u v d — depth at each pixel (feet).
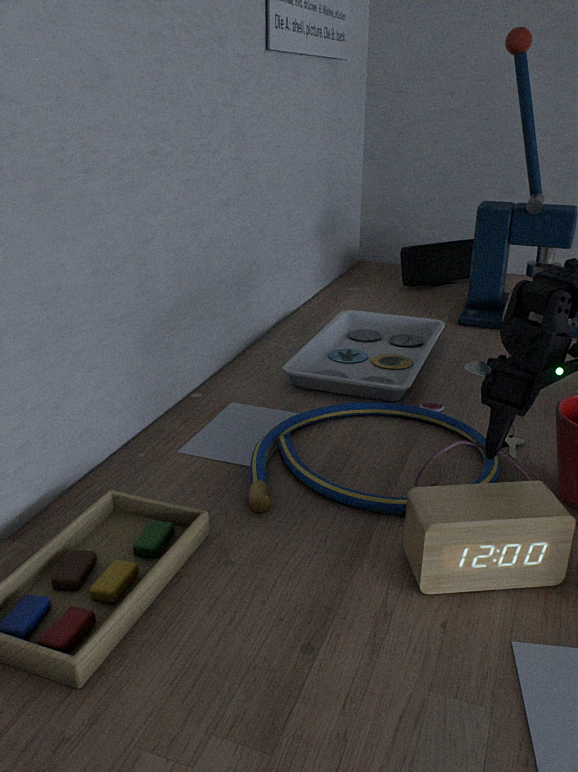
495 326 3.953
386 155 5.184
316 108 4.148
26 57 1.922
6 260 1.961
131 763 1.404
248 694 1.565
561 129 4.707
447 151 5.020
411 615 1.802
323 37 4.012
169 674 1.618
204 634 1.737
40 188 2.047
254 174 3.451
